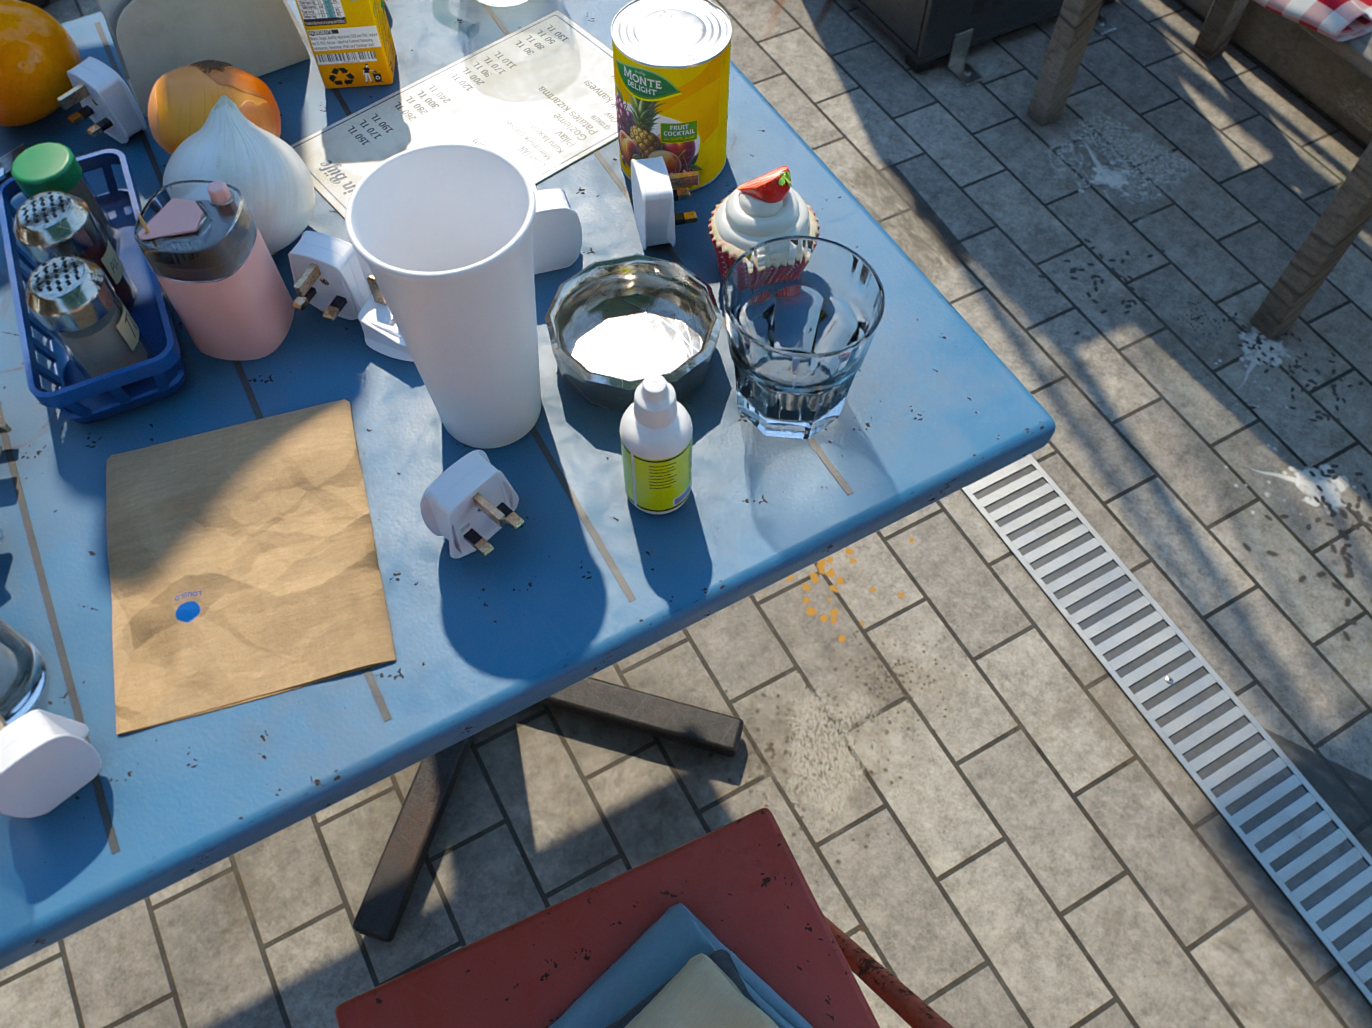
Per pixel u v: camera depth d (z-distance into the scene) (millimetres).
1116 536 1436
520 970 738
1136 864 1214
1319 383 1571
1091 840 1228
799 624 1370
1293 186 1787
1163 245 1714
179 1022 1128
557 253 681
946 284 1669
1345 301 1654
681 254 701
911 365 653
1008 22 1928
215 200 592
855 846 1226
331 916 1185
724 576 579
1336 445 1513
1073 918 1184
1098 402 1551
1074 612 1377
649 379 522
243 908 1189
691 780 1265
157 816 511
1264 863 1210
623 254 701
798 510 600
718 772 1270
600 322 660
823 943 748
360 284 655
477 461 556
